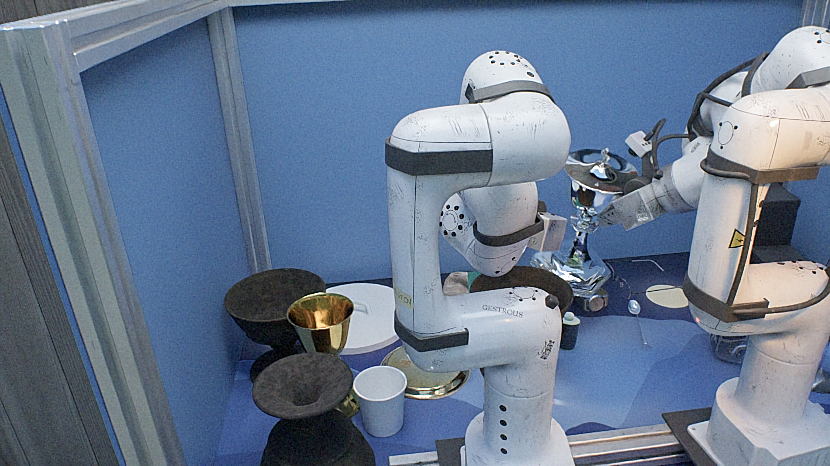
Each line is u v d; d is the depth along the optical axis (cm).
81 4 108.9
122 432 54.3
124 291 51.1
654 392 96.1
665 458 81.7
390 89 115.6
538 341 61.4
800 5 117.5
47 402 145.8
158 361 67.4
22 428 148.5
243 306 101.7
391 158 54.0
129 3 56.9
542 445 68.4
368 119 117.6
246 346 111.6
